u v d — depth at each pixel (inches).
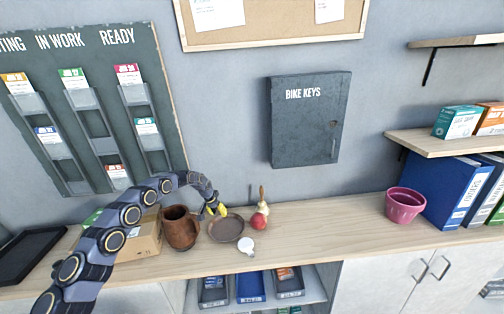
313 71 30.39
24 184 35.52
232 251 32.24
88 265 13.49
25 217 38.90
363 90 32.39
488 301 50.53
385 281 35.15
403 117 35.24
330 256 30.23
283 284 42.53
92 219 31.03
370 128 35.74
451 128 30.20
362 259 31.49
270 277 44.23
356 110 33.92
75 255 13.71
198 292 39.40
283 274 42.87
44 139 30.56
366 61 30.32
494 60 31.79
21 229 40.21
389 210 34.92
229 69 29.33
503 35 21.39
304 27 27.17
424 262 31.99
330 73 27.94
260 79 30.33
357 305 38.47
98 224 15.16
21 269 31.84
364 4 26.33
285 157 33.27
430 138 32.01
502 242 32.35
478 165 28.42
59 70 26.41
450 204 30.83
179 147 33.78
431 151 28.19
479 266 35.28
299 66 29.90
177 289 37.74
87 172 34.62
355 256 30.52
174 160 34.86
